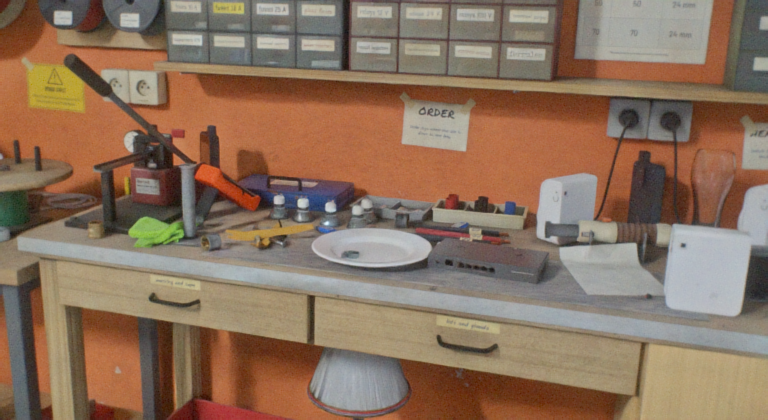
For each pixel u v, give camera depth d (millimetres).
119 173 2171
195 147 2077
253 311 1456
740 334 1180
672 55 1664
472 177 1867
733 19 1573
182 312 1506
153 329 2183
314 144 1971
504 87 1621
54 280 1601
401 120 1887
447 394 2025
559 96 1761
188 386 2174
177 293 1499
